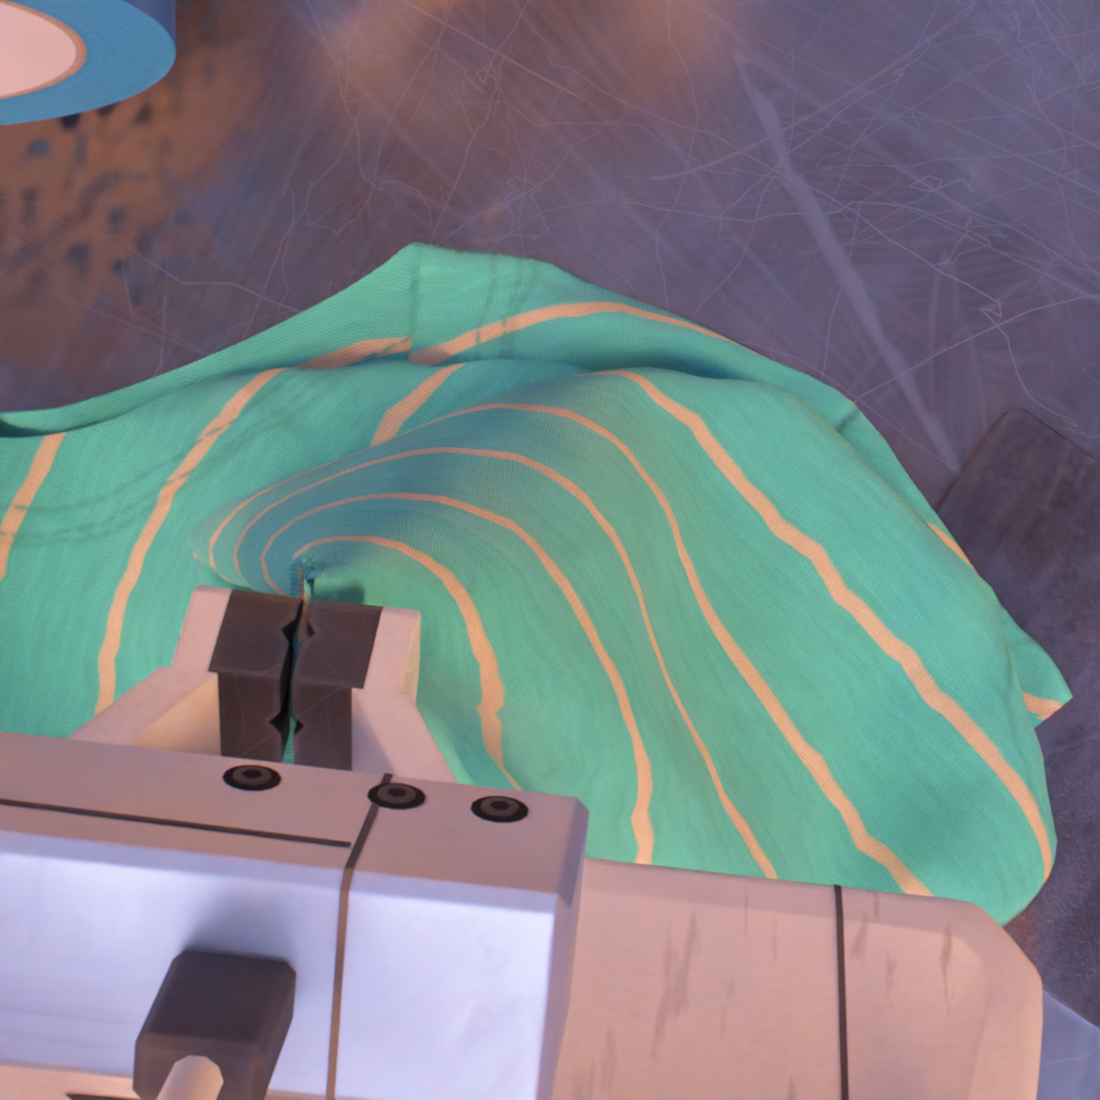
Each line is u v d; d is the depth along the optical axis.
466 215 0.603
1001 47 0.615
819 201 0.607
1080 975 0.574
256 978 0.287
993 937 0.368
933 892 0.553
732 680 0.547
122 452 0.583
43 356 0.595
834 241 0.606
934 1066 0.351
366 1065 0.295
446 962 0.292
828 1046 0.353
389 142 0.606
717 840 0.523
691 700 0.531
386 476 0.480
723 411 0.563
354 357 0.596
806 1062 0.351
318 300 0.599
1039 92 0.613
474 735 0.482
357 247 0.601
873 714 0.567
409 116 0.607
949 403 0.600
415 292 0.599
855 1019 0.357
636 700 0.494
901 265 0.605
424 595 0.437
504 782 0.522
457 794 0.309
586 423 0.527
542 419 0.521
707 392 0.563
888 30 0.614
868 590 0.569
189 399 0.585
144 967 0.292
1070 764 0.582
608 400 0.542
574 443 0.517
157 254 0.599
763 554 0.562
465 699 0.464
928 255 0.606
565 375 0.582
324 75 0.608
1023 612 0.587
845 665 0.566
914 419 0.599
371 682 0.400
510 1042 0.294
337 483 0.485
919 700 0.567
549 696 0.466
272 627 0.406
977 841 0.555
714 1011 0.355
